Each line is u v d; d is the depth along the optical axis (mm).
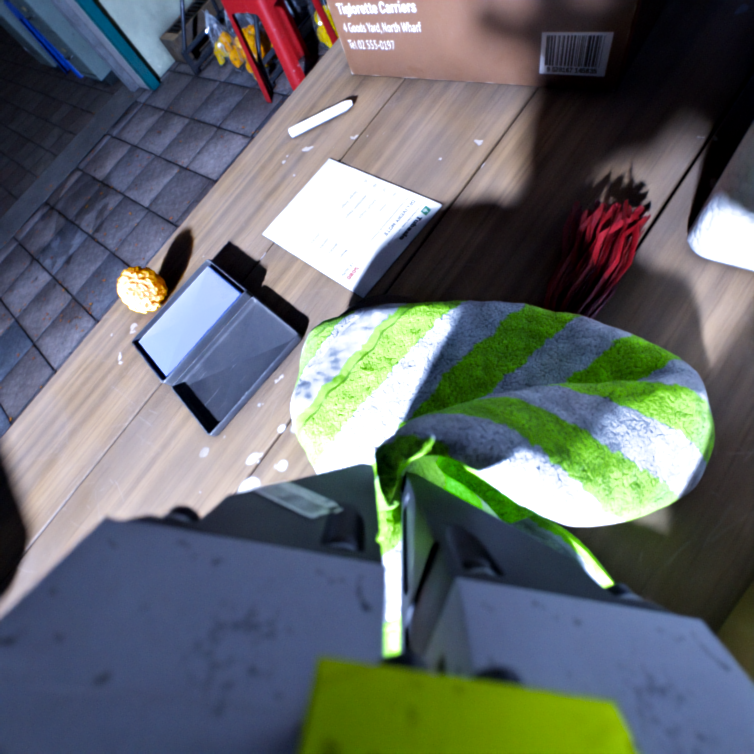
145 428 320
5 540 326
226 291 327
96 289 1800
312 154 378
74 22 2111
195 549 50
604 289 217
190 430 303
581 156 277
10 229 2324
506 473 123
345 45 376
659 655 51
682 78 273
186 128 2072
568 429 143
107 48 2242
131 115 2349
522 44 292
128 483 305
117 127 2351
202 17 2276
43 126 2751
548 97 307
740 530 177
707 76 267
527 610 53
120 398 342
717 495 184
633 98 280
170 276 382
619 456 148
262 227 363
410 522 97
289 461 265
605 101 287
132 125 2295
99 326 390
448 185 308
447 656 53
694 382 170
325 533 68
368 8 331
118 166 2167
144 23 2227
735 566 173
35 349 1785
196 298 336
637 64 290
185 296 342
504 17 282
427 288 279
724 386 199
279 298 323
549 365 193
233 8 1527
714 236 206
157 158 2056
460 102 337
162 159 2035
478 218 287
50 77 3081
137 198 1975
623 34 254
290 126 408
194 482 284
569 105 297
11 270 2136
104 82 2627
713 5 287
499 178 294
